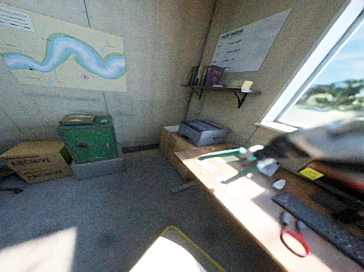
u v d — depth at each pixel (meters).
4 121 1.039
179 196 1.246
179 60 1.332
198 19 1.164
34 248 0.759
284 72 0.797
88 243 0.812
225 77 1.183
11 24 0.759
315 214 0.526
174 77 1.432
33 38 0.828
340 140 0.210
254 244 0.914
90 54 0.998
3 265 0.680
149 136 1.865
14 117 1.050
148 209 1.079
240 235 0.962
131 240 0.853
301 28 0.698
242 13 0.953
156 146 2.083
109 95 1.258
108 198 1.137
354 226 0.513
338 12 0.584
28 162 1.054
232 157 0.948
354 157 0.175
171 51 1.242
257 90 0.956
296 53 0.733
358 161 0.527
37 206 0.998
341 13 0.577
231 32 1.052
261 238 0.429
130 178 1.405
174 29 1.134
